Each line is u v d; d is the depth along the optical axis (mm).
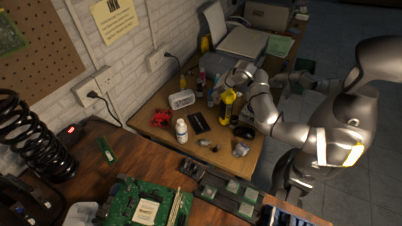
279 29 1642
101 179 628
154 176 633
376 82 2413
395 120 2011
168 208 552
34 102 596
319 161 508
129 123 1020
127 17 814
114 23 769
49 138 540
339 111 546
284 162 981
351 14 3754
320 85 837
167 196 575
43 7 538
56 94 668
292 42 1547
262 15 1632
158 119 1013
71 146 705
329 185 1573
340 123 526
